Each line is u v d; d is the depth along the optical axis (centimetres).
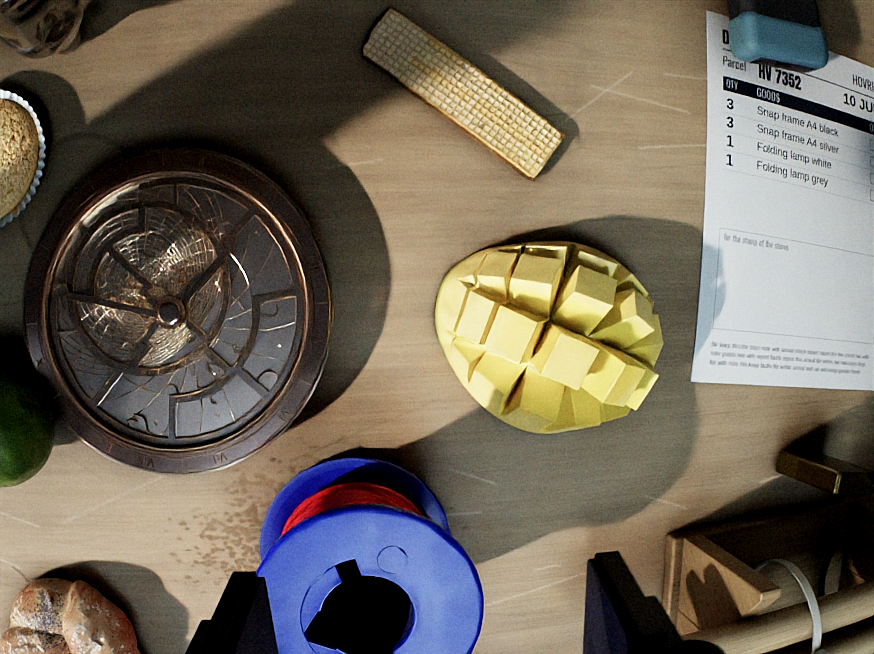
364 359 34.6
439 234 34.5
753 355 38.0
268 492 34.4
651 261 36.5
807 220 37.8
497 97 33.5
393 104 33.5
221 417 32.6
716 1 35.7
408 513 27.4
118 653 31.4
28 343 30.0
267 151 32.8
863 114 37.9
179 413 32.3
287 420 32.4
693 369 37.4
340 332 34.3
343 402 34.6
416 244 34.4
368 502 31.2
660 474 37.8
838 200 38.1
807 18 32.9
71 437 32.5
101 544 33.3
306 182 33.3
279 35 32.3
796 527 38.7
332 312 32.3
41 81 30.4
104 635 31.3
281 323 32.6
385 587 33.8
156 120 31.8
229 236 31.5
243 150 32.6
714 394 37.8
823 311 38.5
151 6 31.0
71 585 32.0
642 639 12.4
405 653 27.8
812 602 31.0
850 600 31.2
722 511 38.7
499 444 36.1
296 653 27.0
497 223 34.9
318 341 32.3
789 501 39.5
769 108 36.7
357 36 32.9
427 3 33.3
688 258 36.8
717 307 37.3
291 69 32.6
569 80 34.8
